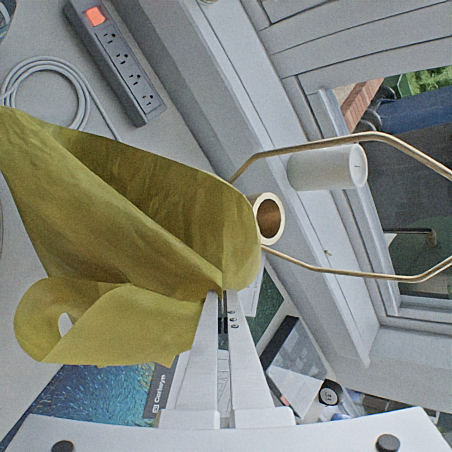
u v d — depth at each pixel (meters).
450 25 0.350
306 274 0.721
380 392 0.975
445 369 0.696
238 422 0.091
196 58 0.486
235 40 0.480
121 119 0.491
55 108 0.417
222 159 0.639
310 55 0.498
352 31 0.433
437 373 0.726
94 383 0.455
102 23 0.423
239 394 0.106
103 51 0.429
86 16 0.410
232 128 0.550
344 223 0.712
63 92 0.424
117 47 0.444
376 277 0.219
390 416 0.078
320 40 0.471
